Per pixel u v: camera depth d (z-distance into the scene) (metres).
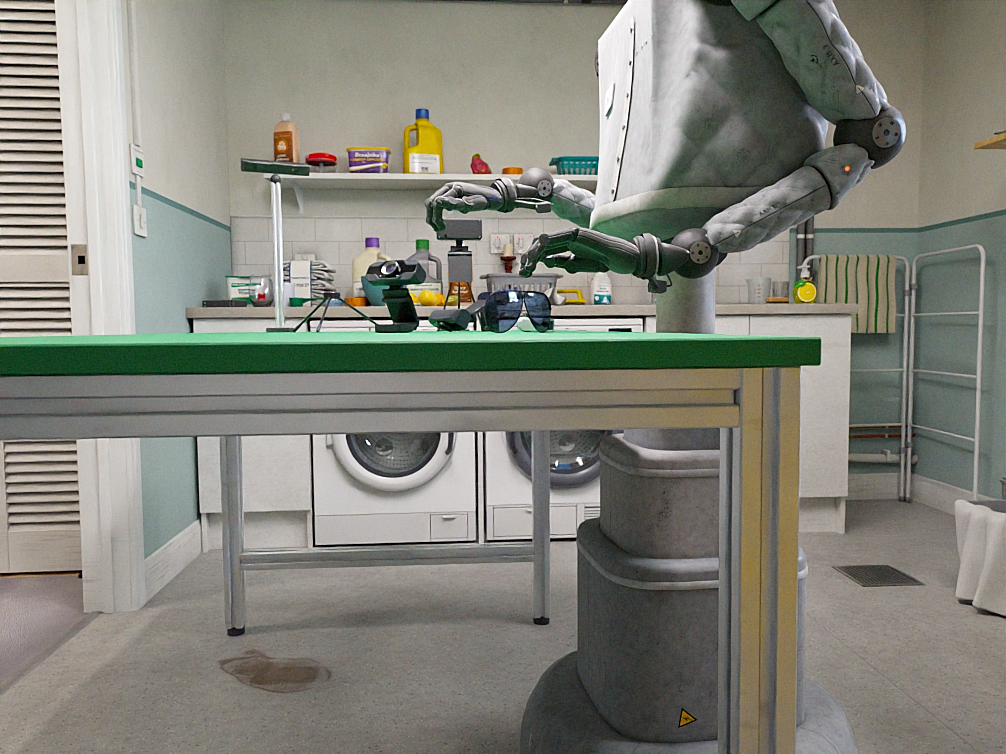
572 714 1.284
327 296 1.718
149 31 2.479
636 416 0.556
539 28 3.402
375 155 3.212
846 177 1.089
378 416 0.544
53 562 2.617
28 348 0.515
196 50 2.939
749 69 1.108
